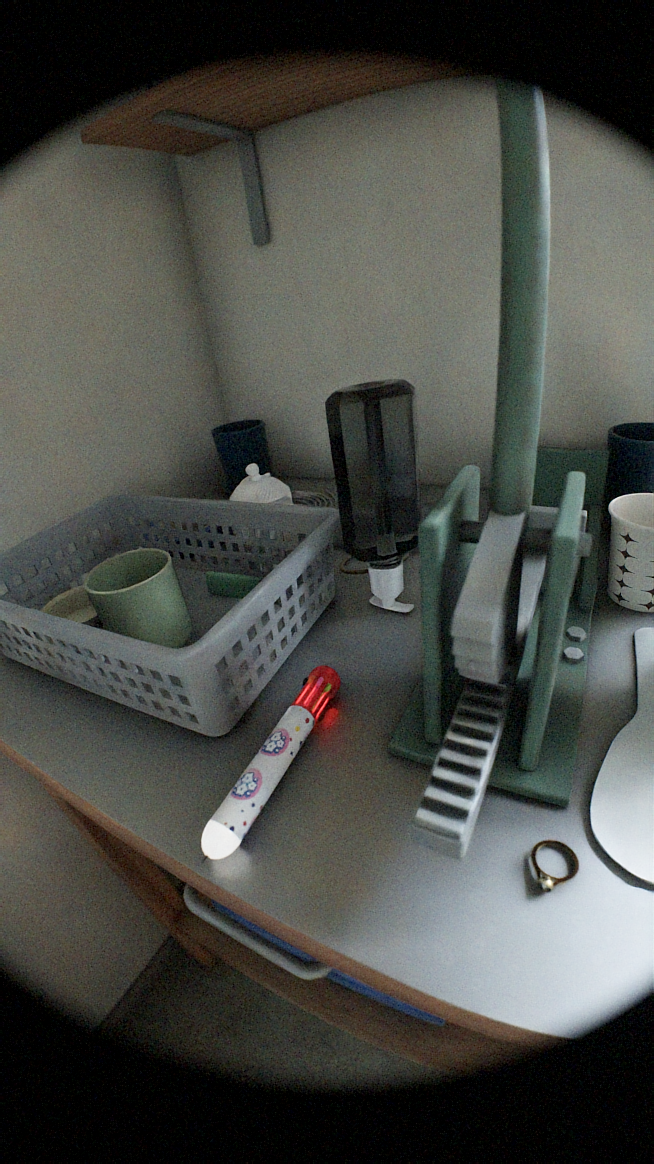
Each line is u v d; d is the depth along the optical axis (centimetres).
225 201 58.0
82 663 32.4
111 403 57.4
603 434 52.1
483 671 19.1
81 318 51.5
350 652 36.0
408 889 20.6
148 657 25.3
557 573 17.8
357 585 44.4
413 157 45.9
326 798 25.4
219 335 69.6
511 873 20.5
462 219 47.4
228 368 72.0
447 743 21.4
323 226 54.4
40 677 37.7
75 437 53.9
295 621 36.1
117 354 56.8
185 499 46.9
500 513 21.2
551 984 16.1
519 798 23.8
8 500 48.0
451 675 26.3
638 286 43.0
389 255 52.9
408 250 51.7
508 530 20.4
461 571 24.5
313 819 24.4
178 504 47.2
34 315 46.5
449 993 16.5
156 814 25.5
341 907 20.2
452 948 18.1
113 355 56.3
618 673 30.4
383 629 38.0
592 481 44.8
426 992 16.7
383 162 47.5
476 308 51.7
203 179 57.5
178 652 24.9
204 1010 72.8
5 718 33.7
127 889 70.3
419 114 43.1
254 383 71.2
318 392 66.9
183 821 25.0
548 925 18.2
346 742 28.6
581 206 41.5
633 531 32.7
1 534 47.8
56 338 49.4
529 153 15.4
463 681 30.1
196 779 27.5
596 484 44.8
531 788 23.4
